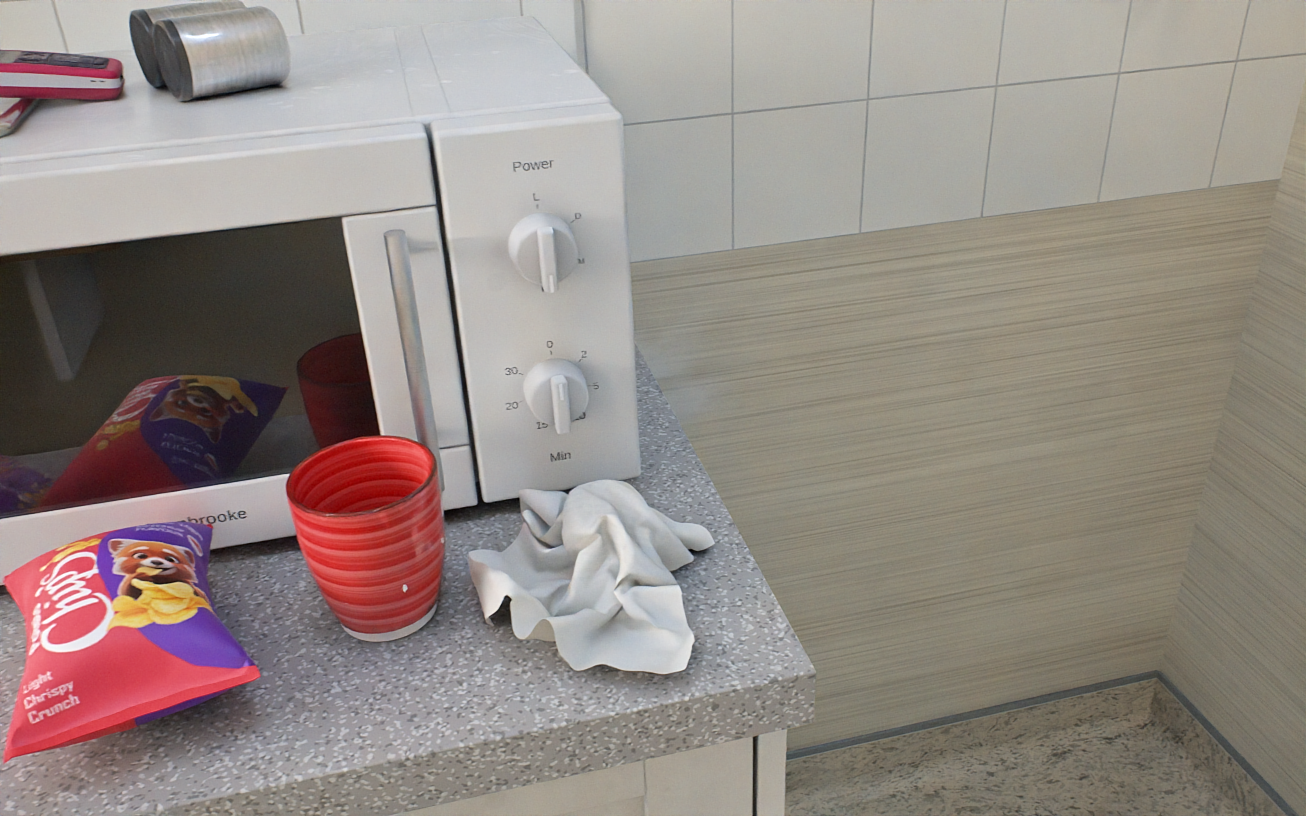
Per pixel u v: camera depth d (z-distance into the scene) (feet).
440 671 2.019
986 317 4.334
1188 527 5.180
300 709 1.947
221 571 2.315
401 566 1.986
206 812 1.791
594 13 3.428
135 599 1.837
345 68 2.521
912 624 5.038
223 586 2.269
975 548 4.909
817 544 4.674
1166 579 5.314
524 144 2.060
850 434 4.442
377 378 2.210
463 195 2.077
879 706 5.244
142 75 2.548
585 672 2.001
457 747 1.858
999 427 4.614
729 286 3.994
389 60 2.582
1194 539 5.200
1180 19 3.928
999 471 4.729
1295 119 4.246
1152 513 5.077
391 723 1.909
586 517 2.148
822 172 3.870
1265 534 4.740
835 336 4.205
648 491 2.518
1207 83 4.078
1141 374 4.666
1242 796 5.130
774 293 4.053
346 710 1.941
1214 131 4.184
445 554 2.336
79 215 1.928
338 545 1.932
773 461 4.412
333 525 1.910
